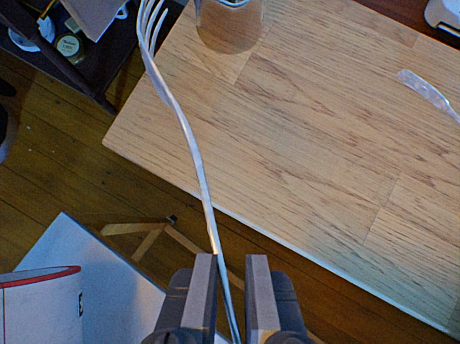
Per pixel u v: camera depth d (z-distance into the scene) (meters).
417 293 0.336
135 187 1.362
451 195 0.352
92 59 1.220
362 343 1.263
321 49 0.380
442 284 0.337
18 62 1.453
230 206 0.350
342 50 0.380
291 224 0.347
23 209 1.346
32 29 0.784
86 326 0.433
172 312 0.083
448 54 0.379
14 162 1.379
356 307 1.285
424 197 0.352
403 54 0.379
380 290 0.336
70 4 0.759
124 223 0.669
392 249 0.343
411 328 1.272
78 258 0.448
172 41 0.382
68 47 1.181
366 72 0.376
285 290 0.093
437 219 0.348
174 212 1.345
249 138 0.363
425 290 0.336
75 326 0.288
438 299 0.335
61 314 0.274
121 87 1.434
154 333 0.069
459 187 0.354
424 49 0.380
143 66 1.451
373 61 0.378
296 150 0.360
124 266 0.446
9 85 1.334
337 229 0.346
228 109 0.368
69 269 0.301
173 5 1.160
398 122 0.366
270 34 0.383
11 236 1.328
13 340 0.244
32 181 1.365
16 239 1.326
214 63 0.377
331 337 1.267
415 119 0.366
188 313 0.076
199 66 0.377
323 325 1.274
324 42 0.382
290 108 0.368
